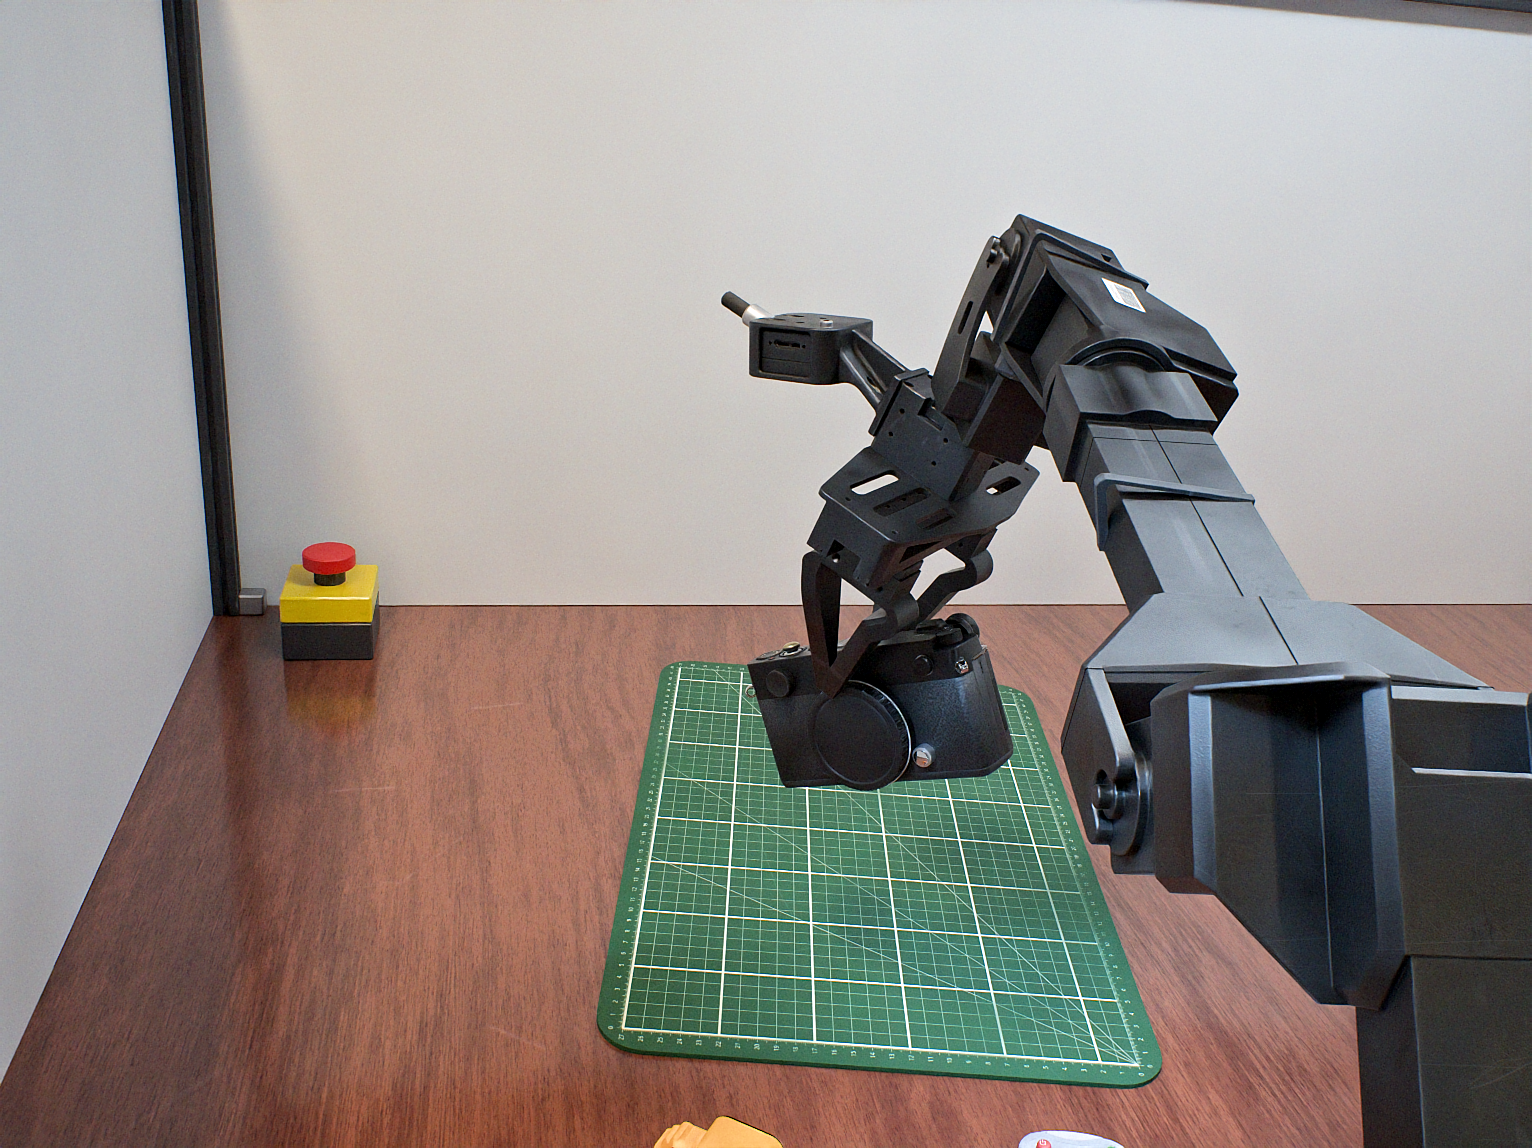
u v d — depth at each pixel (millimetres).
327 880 796
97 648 785
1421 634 1284
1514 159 1186
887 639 582
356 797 880
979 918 809
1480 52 1141
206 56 967
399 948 745
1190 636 329
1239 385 1223
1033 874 856
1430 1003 229
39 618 685
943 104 1076
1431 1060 227
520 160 1034
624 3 1004
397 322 1064
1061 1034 720
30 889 672
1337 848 249
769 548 1200
